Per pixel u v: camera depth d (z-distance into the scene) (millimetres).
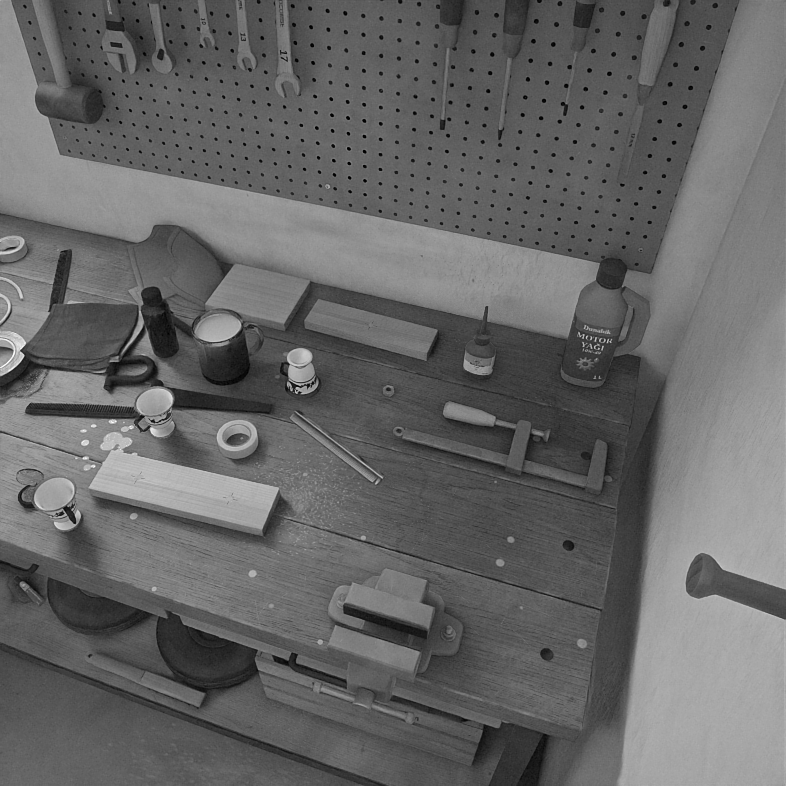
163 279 1381
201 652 1553
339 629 838
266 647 1099
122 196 1403
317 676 1013
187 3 1056
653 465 1204
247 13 1040
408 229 1254
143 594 987
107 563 998
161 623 1600
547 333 1319
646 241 1101
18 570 1107
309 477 1098
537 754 1670
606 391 1221
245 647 1561
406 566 1004
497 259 1241
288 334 1298
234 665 1539
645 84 902
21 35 1210
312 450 1131
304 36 1039
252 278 1363
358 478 1099
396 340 1265
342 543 1026
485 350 1191
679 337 1235
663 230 1080
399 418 1176
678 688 713
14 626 1651
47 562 1020
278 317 1296
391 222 1254
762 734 479
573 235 1133
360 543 1026
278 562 1005
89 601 1625
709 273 1118
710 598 686
